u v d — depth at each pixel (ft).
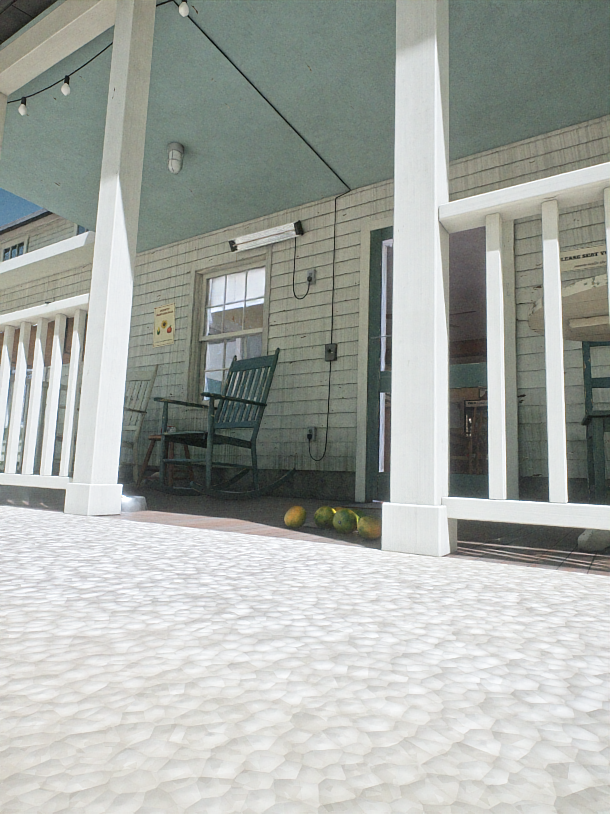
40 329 7.683
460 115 10.557
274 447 13.737
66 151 12.233
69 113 10.913
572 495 9.890
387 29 8.593
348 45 8.940
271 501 11.097
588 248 10.250
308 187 13.399
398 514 4.159
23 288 21.632
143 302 17.362
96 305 6.776
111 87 7.249
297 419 13.462
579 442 9.934
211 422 10.738
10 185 13.812
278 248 14.527
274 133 11.320
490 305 4.170
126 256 6.952
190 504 9.162
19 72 9.171
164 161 12.492
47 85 10.131
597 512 3.582
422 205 4.452
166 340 16.498
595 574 3.458
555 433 3.795
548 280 3.958
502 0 8.002
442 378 4.338
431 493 4.087
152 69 9.632
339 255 13.416
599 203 10.261
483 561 3.847
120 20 7.346
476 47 8.887
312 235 13.969
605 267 10.066
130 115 7.106
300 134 11.323
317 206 14.018
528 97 9.998
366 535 4.852
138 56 7.269
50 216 33.764
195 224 15.629
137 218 7.138
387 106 10.375
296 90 10.030
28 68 9.072
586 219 10.359
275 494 13.553
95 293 6.822
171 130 11.342
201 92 10.172
